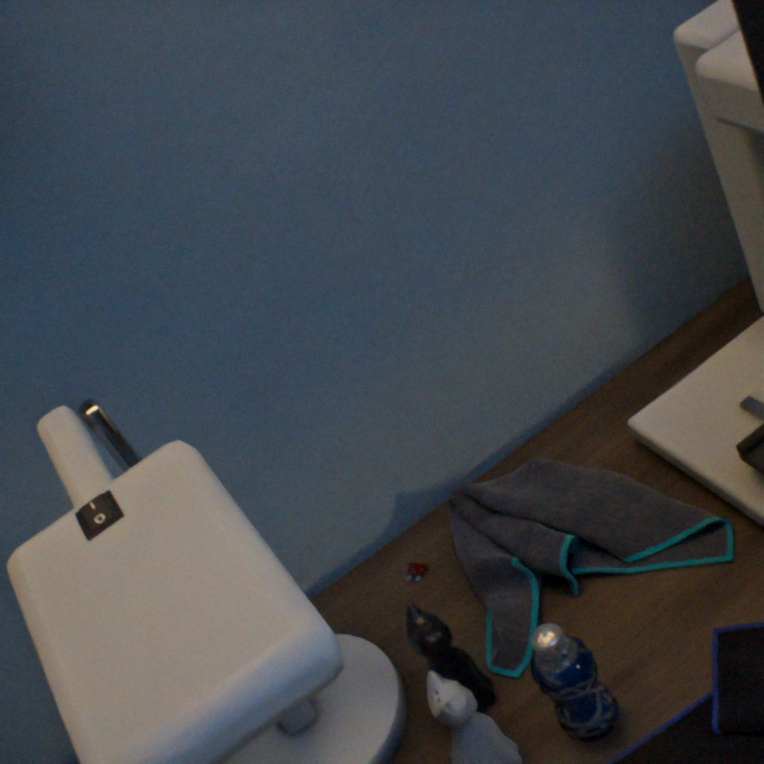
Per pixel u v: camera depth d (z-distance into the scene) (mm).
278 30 939
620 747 869
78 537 598
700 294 1245
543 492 1063
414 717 974
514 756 888
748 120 878
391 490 1163
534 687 946
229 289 1007
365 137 1009
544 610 1004
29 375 957
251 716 476
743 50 874
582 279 1168
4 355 941
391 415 1129
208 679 483
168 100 922
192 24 907
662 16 1093
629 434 1124
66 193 914
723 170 1016
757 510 950
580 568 1013
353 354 1085
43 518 1010
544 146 1090
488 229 1098
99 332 970
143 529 580
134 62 898
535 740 907
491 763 878
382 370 1106
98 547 584
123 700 493
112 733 481
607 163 1129
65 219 922
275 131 971
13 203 898
